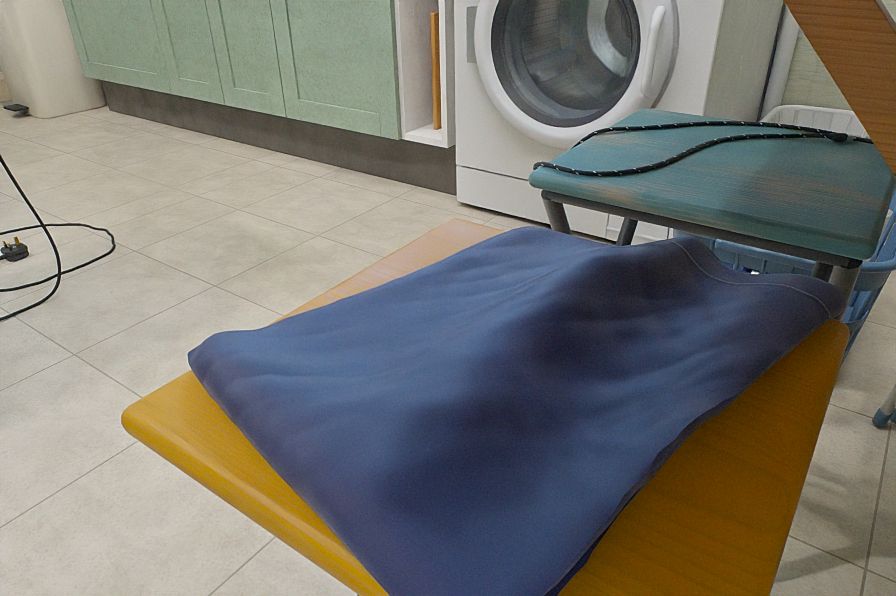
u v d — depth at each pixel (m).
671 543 0.252
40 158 2.158
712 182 0.593
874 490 0.853
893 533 0.793
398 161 1.869
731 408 0.320
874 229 0.500
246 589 0.742
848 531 0.797
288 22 1.809
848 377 1.062
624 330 0.361
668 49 1.218
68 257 1.502
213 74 2.098
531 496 0.260
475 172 1.645
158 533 0.812
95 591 0.743
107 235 1.606
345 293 0.426
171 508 0.847
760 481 0.278
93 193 1.864
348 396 0.297
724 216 0.534
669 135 0.724
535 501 0.257
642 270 0.399
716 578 0.238
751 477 0.280
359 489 0.247
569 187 0.607
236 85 2.065
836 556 0.766
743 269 1.139
